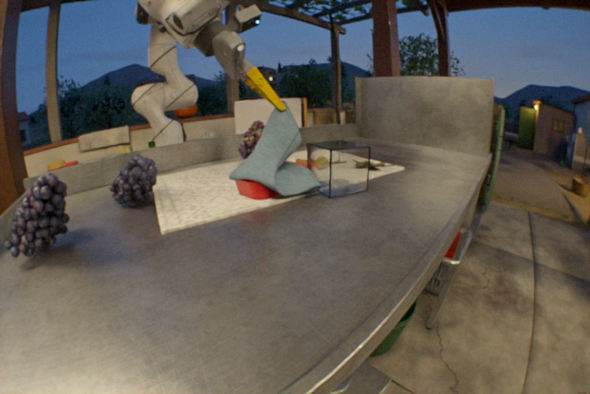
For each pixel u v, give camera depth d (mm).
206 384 105
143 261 220
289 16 2841
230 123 2674
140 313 153
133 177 303
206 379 108
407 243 241
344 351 111
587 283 778
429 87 814
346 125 1054
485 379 606
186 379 107
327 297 177
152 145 2159
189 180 488
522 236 1585
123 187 320
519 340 709
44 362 84
